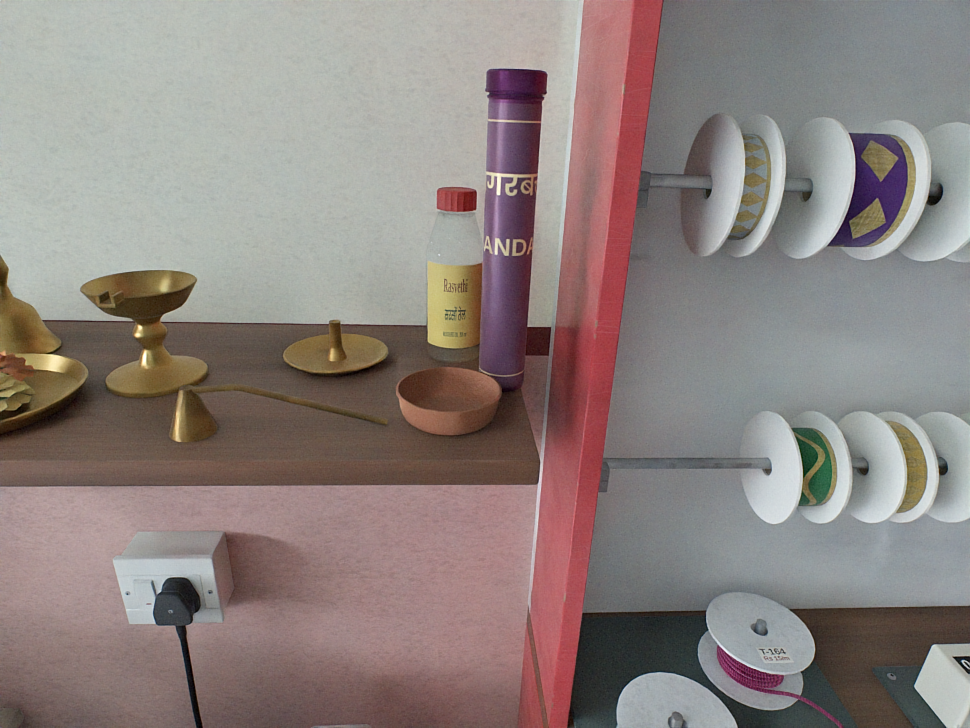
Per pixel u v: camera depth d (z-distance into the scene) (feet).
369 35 1.559
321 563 2.224
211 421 1.229
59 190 1.664
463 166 1.701
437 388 1.408
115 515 2.090
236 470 1.145
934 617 2.362
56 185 1.659
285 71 1.581
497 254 1.325
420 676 2.484
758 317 1.872
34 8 1.494
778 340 1.908
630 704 1.756
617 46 1.199
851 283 1.846
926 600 2.399
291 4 1.522
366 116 1.635
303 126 1.636
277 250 1.764
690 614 2.332
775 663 1.907
